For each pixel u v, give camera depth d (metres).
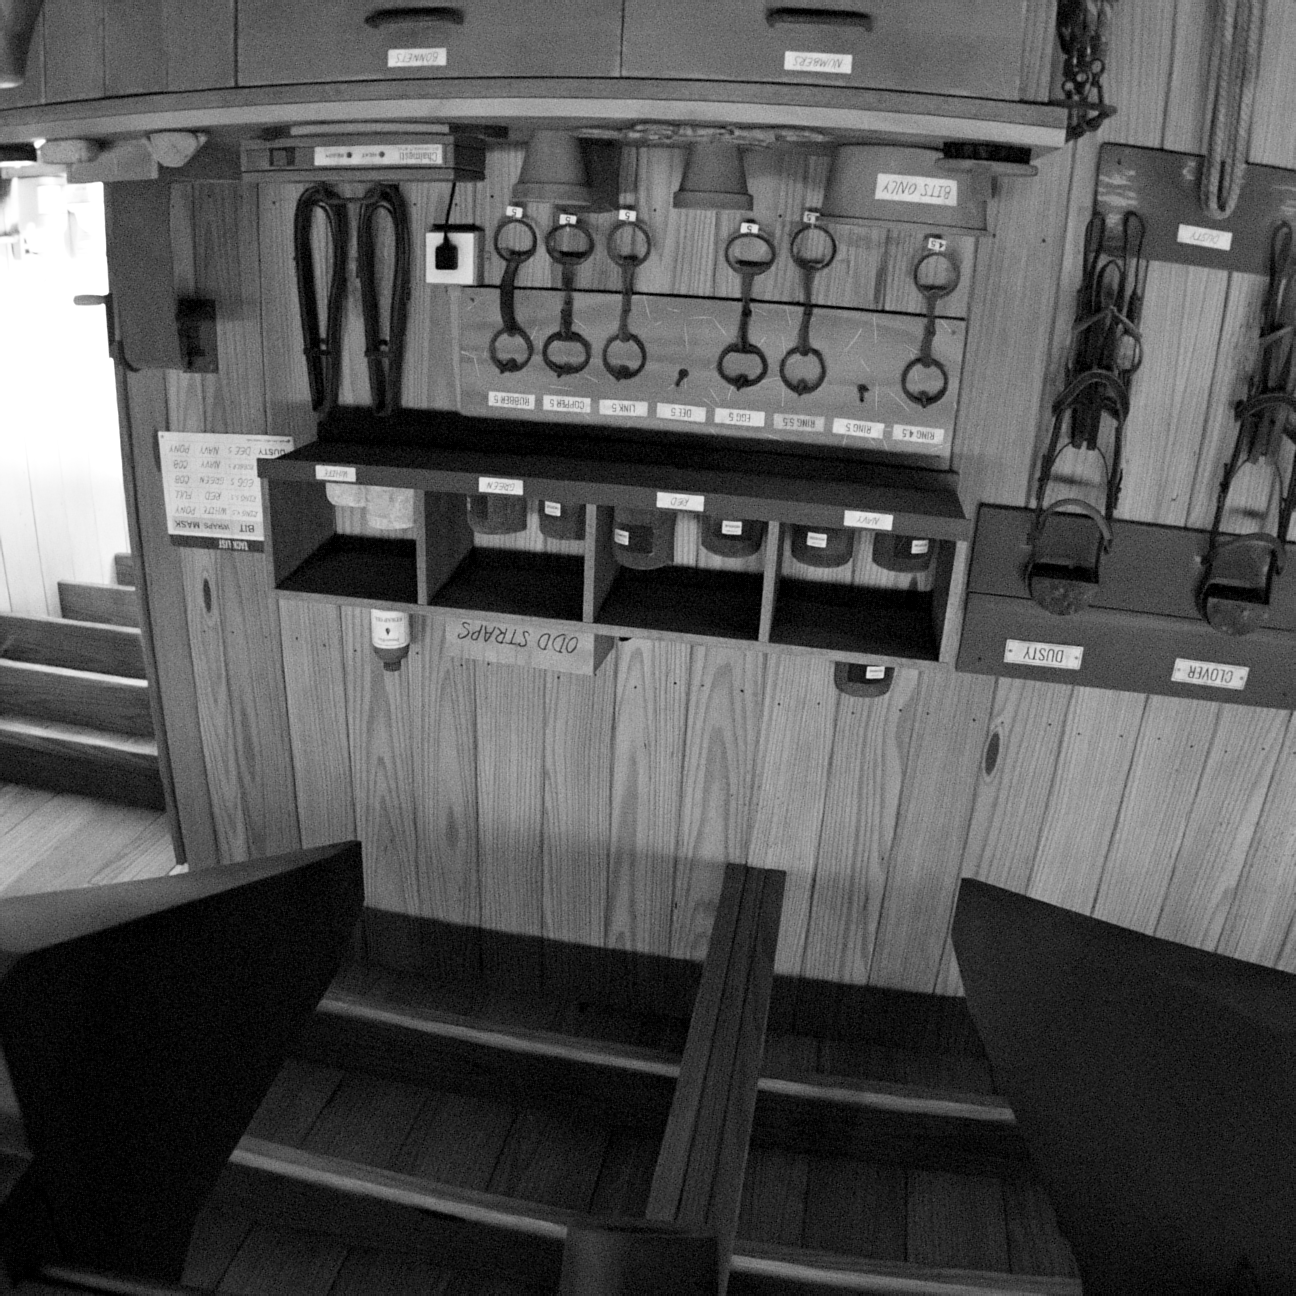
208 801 2.332
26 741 2.980
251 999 0.122
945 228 1.321
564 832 2.180
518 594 1.849
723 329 1.738
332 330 1.826
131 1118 0.099
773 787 2.054
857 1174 1.911
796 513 1.603
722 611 1.817
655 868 2.172
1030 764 1.940
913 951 2.135
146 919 0.100
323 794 2.260
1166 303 1.604
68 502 4.203
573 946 2.285
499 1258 1.636
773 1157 1.948
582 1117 2.016
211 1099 0.114
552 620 1.748
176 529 2.084
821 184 1.641
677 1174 1.403
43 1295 0.078
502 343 1.814
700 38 1.155
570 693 2.060
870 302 1.696
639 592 1.887
